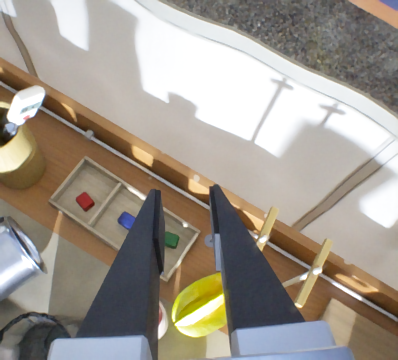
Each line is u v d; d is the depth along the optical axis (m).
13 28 0.682
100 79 0.703
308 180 0.605
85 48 0.638
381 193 0.526
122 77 0.629
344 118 0.466
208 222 0.597
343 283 0.579
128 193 0.596
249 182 0.742
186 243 0.578
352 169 0.533
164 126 0.697
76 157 0.613
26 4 0.604
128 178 0.609
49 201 0.563
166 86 0.585
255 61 0.460
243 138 0.615
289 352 0.089
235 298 0.125
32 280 0.543
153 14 0.462
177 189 0.595
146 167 0.618
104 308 0.125
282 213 0.752
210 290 0.520
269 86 0.484
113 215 0.582
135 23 0.507
